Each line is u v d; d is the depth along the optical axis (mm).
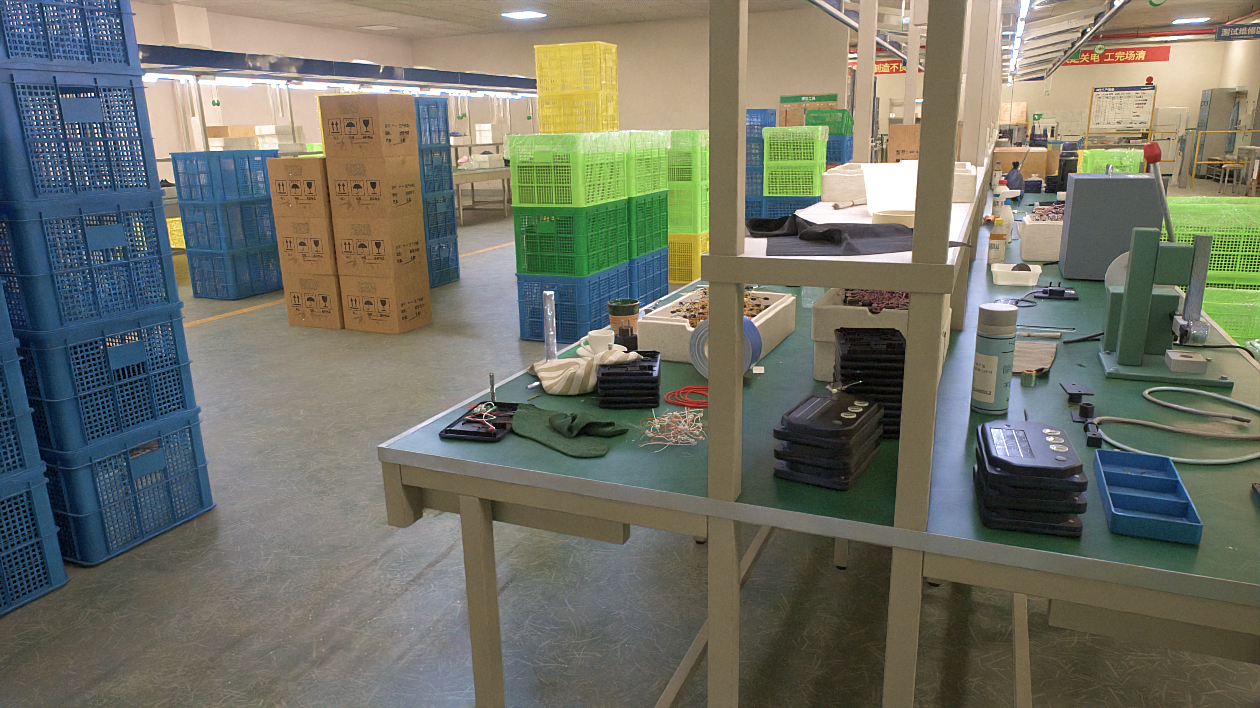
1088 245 2734
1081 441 1394
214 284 6832
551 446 1423
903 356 1383
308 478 3217
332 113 5272
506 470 1347
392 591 2406
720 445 1185
